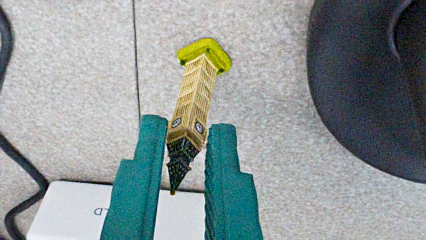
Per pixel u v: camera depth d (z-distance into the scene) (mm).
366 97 272
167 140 253
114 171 379
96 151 367
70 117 348
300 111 318
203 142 252
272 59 296
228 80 310
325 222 385
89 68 318
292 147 339
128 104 333
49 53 314
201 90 273
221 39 291
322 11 247
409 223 373
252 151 346
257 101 317
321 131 327
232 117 329
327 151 337
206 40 289
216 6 278
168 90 321
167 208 364
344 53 256
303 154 342
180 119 252
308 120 322
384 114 277
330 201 369
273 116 324
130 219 174
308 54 265
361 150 297
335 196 365
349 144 295
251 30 285
